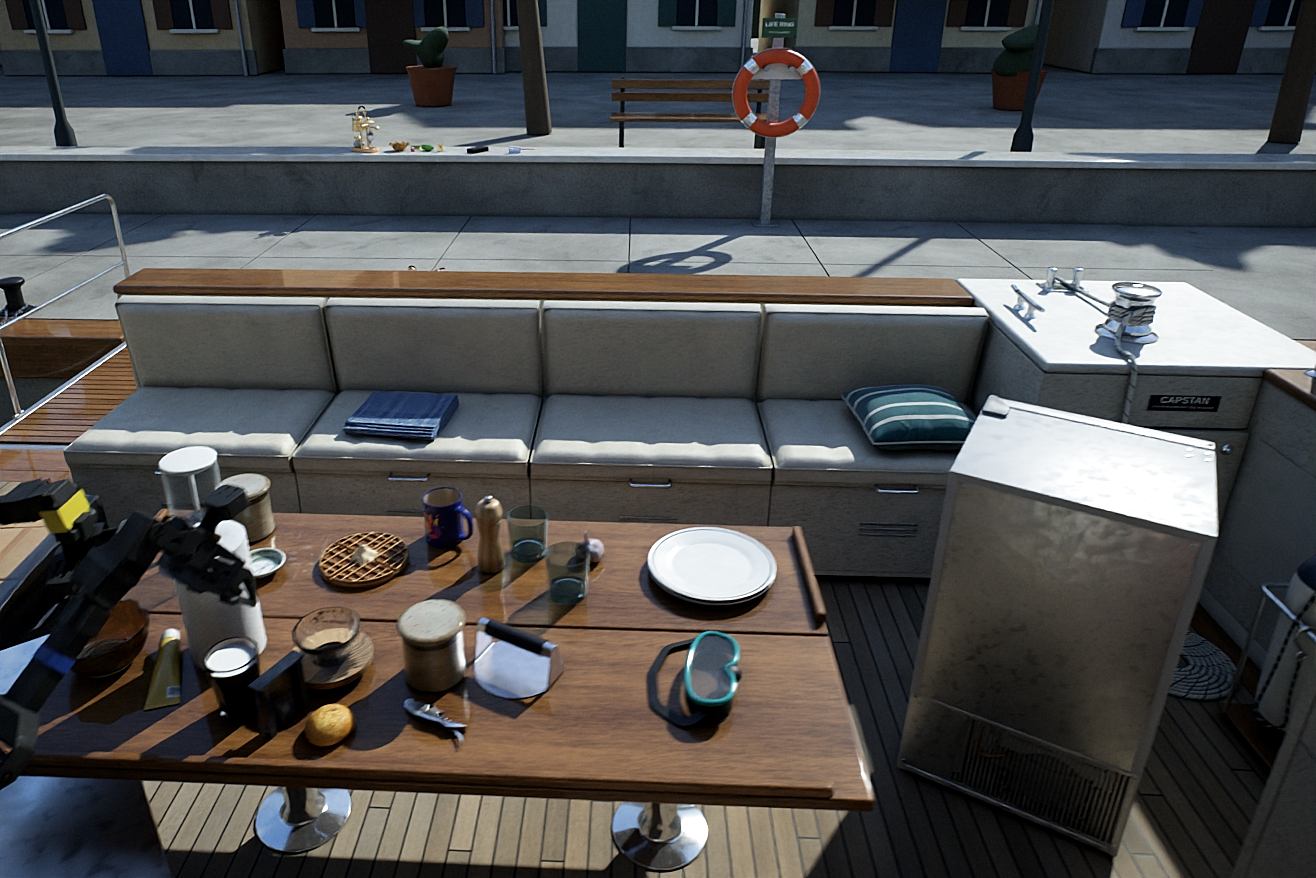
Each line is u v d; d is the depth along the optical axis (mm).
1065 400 2664
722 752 1399
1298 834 1617
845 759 1386
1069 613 1890
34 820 1448
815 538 2892
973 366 3102
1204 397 2635
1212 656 2633
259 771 1357
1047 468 1931
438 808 2164
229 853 2052
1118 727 1917
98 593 1096
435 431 2904
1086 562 1836
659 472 2807
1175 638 1793
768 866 2018
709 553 1852
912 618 2809
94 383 4501
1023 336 2817
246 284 3330
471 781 1342
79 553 1389
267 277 3409
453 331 3125
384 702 1497
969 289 3258
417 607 1541
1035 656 1963
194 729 1444
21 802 1480
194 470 1720
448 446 2864
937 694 2125
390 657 1595
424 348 3167
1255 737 2312
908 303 3191
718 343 3094
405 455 2845
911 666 2611
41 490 1347
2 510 1363
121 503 2983
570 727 1447
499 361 3178
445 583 1790
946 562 2000
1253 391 2621
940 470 2757
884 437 2758
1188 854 2047
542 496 2885
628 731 1439
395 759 1389
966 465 1944
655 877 1994
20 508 1357
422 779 1346
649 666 1573
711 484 2835
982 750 2277
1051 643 1933
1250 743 2296
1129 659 1856
